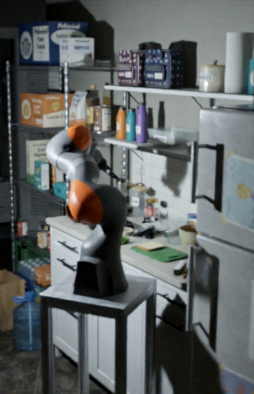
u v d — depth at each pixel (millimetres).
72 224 3667
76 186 2618
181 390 2871
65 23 4088
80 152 2903
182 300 2789
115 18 4062
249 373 2253
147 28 3782
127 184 3952
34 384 3676
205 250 2386
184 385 2847
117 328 2506
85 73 4461
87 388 3066
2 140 7458
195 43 3428
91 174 2689
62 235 3721
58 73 4802
